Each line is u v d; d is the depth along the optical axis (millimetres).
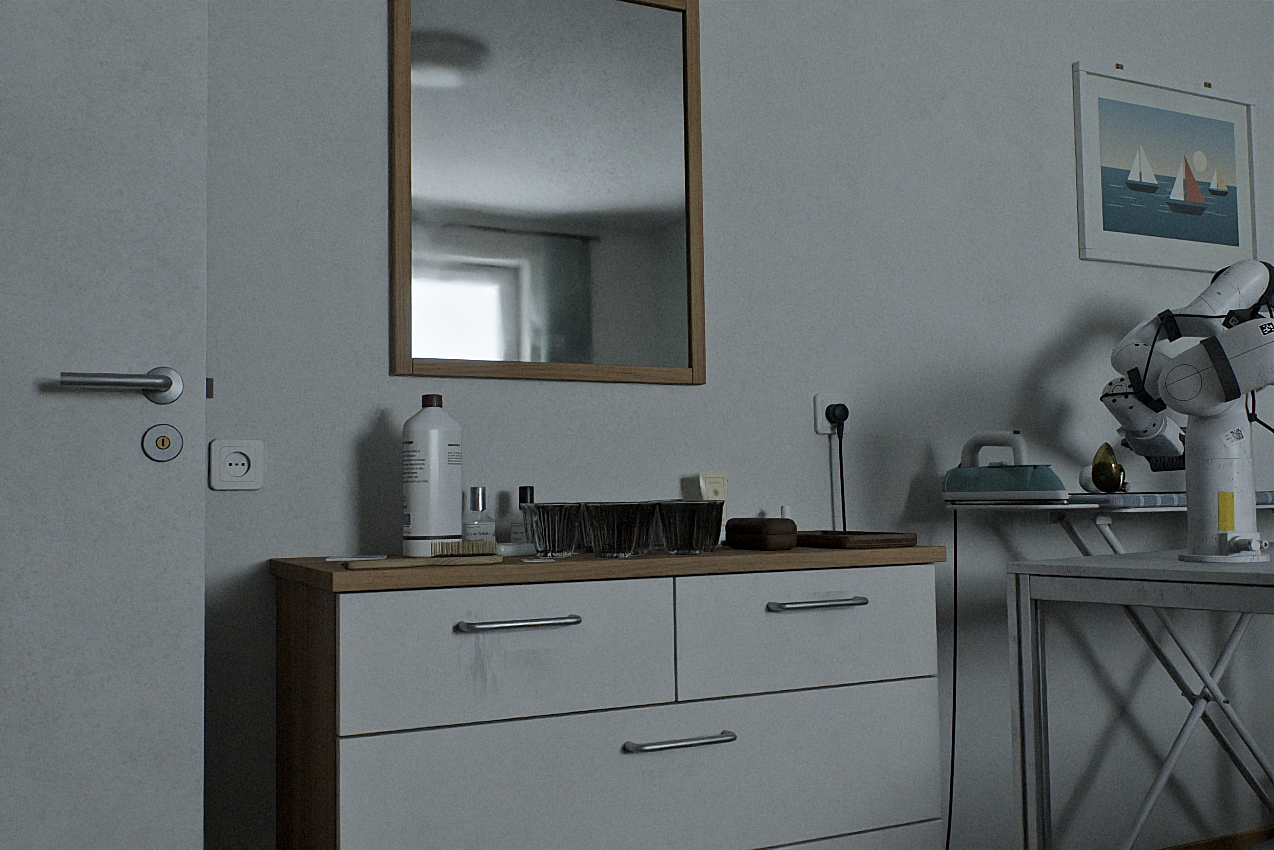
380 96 2048
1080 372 2758
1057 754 2659
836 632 1884
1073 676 2694
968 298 2618
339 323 1994
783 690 1856
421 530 1861
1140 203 2868
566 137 2189
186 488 1643
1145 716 2789
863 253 2495
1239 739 2930
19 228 1575
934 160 2597
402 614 1575
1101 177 2813
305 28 1996
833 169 2473
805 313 2420
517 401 2129
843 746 1878
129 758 1594
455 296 2075
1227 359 1726
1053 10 2785
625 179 2239
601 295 2202
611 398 2213
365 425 2004
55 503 1574
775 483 2364
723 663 1789
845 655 1890
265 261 1945
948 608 2543
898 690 1932
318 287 1982
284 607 1854
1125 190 2847
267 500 1925
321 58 2006
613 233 2221
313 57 2000
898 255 2537
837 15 2500
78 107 1613
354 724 1538
